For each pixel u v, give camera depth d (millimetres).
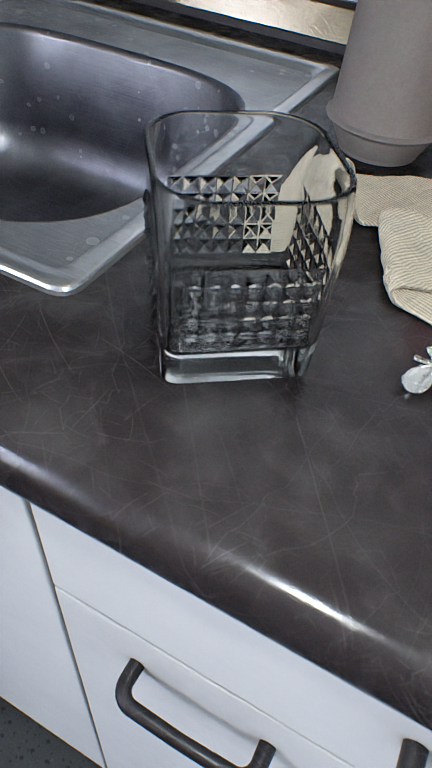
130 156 645
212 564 216
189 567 219
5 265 317
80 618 384
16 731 907
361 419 266
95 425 252
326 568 215
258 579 212
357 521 229
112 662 416
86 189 669
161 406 262
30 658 556
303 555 217
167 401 264
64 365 275
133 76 588
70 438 246
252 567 214
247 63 581
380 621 203
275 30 631
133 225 353
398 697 199
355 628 202
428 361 282
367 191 406
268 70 572
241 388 273
